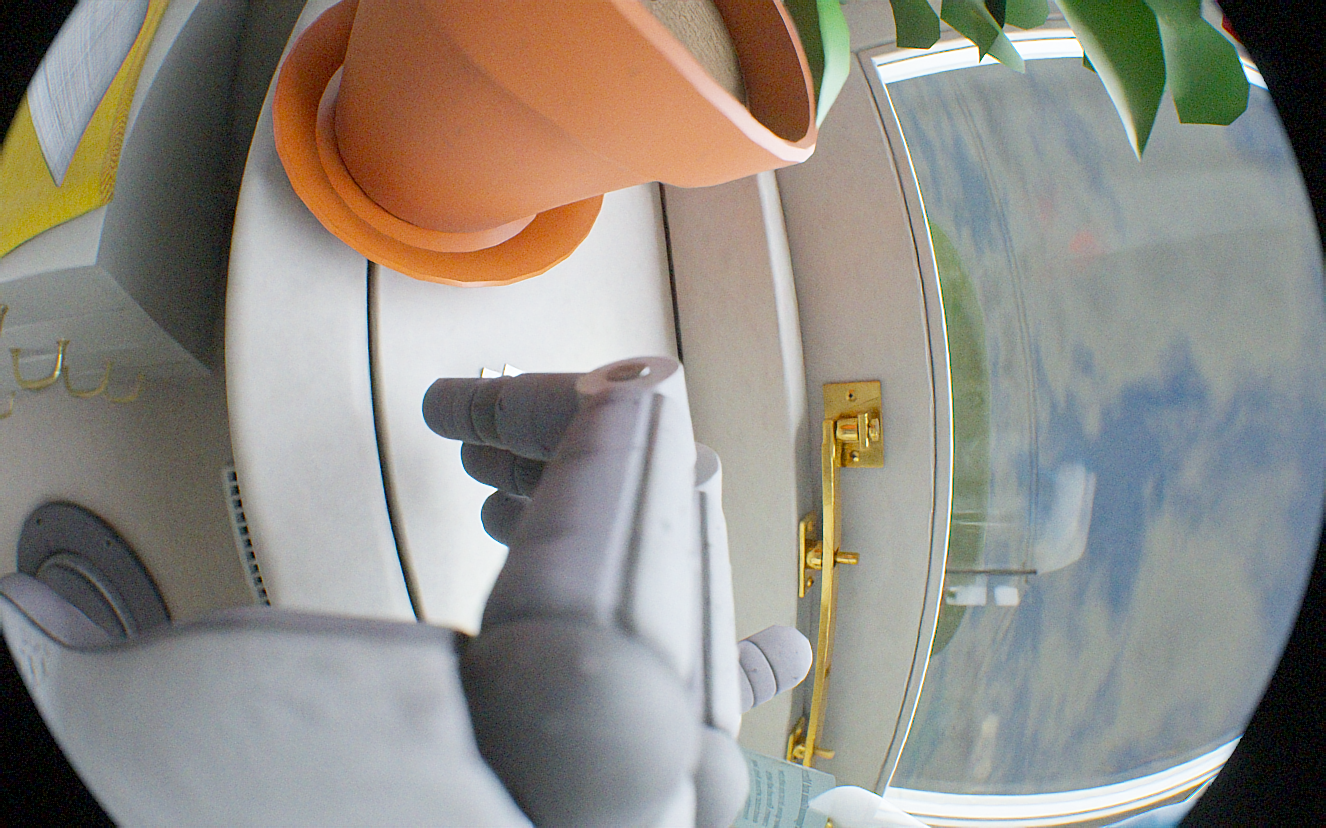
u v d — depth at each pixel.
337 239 0.093
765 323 0.179
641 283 0.191
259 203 0.074
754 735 0.193
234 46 0.216
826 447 0.170
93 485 0.309
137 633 0.299
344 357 0.096
